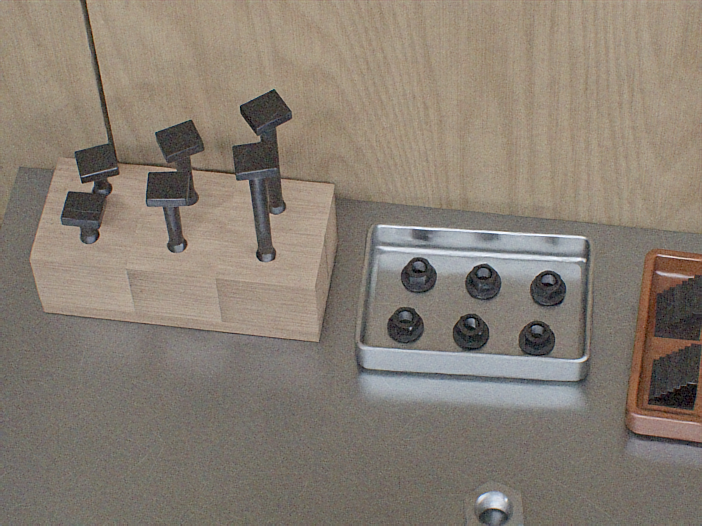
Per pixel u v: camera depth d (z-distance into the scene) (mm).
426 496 1107
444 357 1136
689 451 1116
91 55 1166
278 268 1136
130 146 1222
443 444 1125
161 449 1130
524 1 1077
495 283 1178
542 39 1097
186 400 1148
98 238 1156
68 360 1167
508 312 1170
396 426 1133
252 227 1153
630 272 1186
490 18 1091
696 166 1158
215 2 1114
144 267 1140
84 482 1120
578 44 1096
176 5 1121
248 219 1156
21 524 1106
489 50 1110
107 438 1136
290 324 1157
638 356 1129
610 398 1137
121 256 1145
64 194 1172
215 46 1142
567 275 1183
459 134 1168
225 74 1159
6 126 1225
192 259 1141
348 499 1107
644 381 1137
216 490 1114
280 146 1201
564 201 1200
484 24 1095
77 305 1175
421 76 1135
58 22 1146
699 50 1085
